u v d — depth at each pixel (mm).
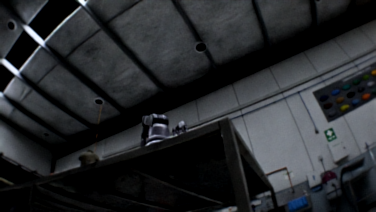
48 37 4429
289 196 3636
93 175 829
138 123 6956
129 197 1151
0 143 5948
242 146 677
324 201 3180
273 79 5430
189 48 5515
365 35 4466
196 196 1241
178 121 6226
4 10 3306
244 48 5713
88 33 4643
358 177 2996
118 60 5462
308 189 3511
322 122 4115
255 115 5127
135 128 6947
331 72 4600
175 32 5080
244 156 749
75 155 7861
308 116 4381
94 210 1546
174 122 6278
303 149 4045
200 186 1060
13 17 3553
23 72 5036
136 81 6147
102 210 1530
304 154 3973
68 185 955
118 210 1469
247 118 5194
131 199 1152
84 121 7294
